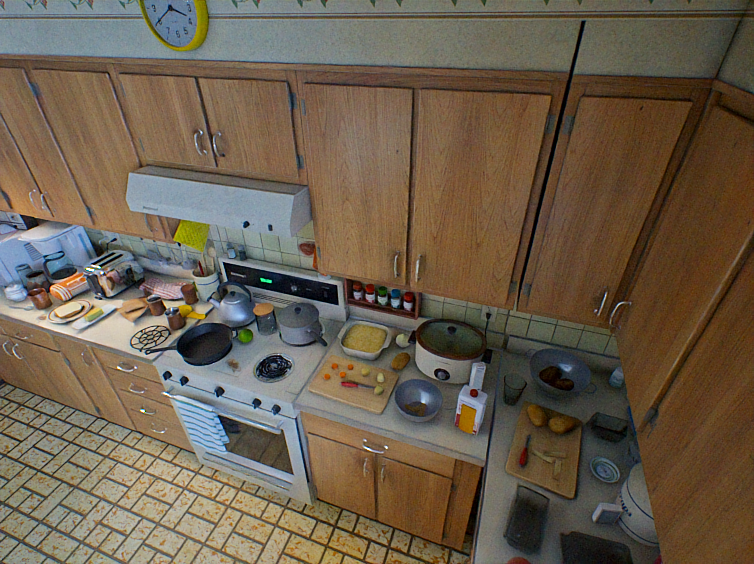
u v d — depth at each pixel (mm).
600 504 1237
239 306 2056
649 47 917
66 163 1823
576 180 1129
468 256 1375
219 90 1353
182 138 1514
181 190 1520
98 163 1740
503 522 1276
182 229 1874
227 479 2339
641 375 1021
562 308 1362
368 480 1850
